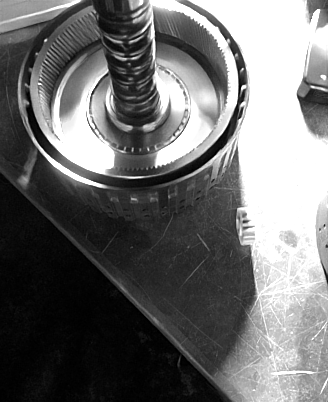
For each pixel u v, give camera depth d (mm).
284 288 470
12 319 1346
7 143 534
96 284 1376
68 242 1422
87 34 488
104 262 483
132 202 439
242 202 503
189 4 477
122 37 348
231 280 474
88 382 1284
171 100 483
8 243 1425
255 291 470
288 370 444
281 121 537
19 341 1325
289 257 481
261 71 561
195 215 499
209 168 431
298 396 436
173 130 470
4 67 569
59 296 1366
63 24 463
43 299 1364
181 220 497
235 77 439
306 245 485
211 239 489
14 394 1278
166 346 1311
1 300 1366
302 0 595
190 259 482
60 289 1373
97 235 493
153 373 1288
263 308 464
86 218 500
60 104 485
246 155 523
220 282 474
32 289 1375
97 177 421
